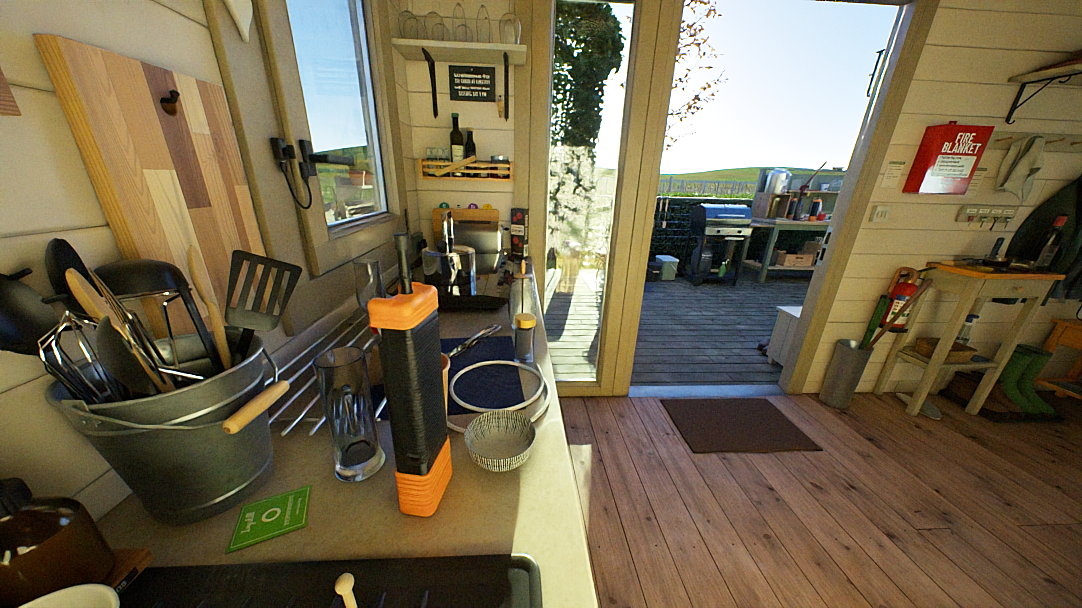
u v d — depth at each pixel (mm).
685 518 1419
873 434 1935
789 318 2462
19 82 346
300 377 702
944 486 1607
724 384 2378
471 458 478
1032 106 1743
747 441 1843
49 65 359
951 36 1614
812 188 4963
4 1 334
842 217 1895
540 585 348
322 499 441
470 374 729
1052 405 2247
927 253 1997
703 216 4413
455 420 591
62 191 377
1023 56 1661
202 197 516
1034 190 1899
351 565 360
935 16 1582
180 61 510
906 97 1697
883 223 1918
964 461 1760
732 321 3476
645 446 1799
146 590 337
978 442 1896
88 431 334
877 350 2216
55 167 371
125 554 341
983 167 1835
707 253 4596
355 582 349
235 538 388
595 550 1286
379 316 331
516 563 368
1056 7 1595
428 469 403
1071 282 2034
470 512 430
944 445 1867
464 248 1143
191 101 498
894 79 1650
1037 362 2134
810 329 2115
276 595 338
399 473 403
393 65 1338
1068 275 2014
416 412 369
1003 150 1813
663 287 4539
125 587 327
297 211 763
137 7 452
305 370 703
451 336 902
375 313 330
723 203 5555
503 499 448
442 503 441
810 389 2299
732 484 1586
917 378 2314
